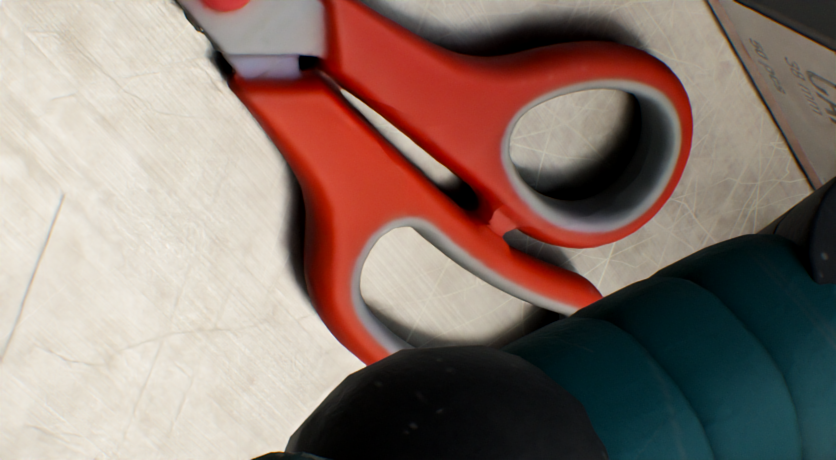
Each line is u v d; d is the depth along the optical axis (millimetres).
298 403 328
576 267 348
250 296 312
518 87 307
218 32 277
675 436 87
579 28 323
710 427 89
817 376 92
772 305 93
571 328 91
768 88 344
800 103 336
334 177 296
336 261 304
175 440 317
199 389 315
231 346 314
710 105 348
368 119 308
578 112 331
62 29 272
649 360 89
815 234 96
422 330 335
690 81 342
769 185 366
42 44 271
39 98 275
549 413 84
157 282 301
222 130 294
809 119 339
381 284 325
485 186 314
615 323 92
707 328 91
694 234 361
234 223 303
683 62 339
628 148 342
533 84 309
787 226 99
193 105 289
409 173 305
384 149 300
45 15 270
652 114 331
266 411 325
